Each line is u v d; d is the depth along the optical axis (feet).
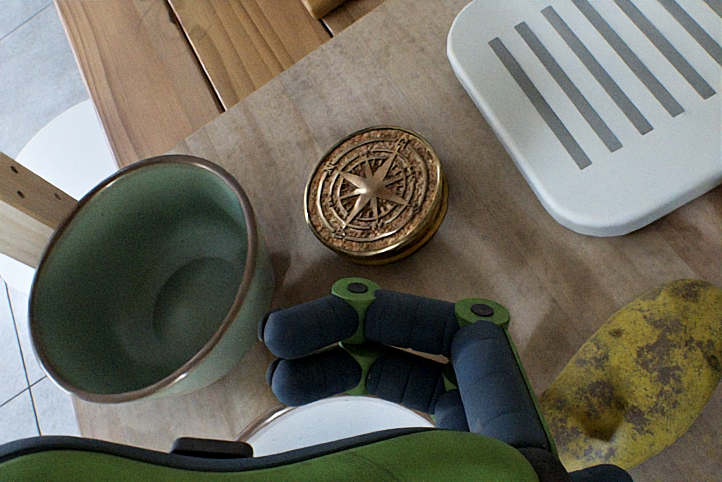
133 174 1.082
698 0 1.016
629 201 0.931
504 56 1.090
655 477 0.841
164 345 1.118
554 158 0.993
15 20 7.120
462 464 0.405
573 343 0.936
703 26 0.997
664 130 0.954
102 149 2.952
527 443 0.481
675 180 0.922
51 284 1.066
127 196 1.106
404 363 0.657
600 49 1.038
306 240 1.145
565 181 0.974
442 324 0.636
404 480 0.382
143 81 1.732
